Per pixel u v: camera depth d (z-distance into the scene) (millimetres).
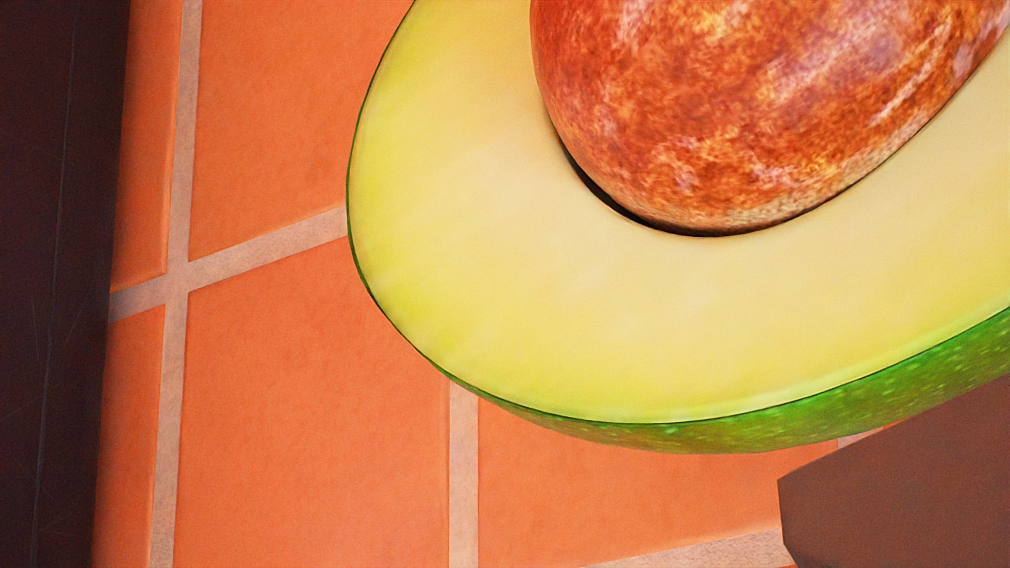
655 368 167
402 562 240
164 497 274
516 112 186
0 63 279
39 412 270
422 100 192
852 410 163
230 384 270
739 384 163
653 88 163
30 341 271
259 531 258
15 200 275
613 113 167
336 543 248
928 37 163
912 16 162
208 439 270
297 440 258
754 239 169
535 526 229
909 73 163
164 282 286
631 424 166
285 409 261
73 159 285
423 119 191
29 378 270
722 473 214
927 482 56
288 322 266
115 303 293
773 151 163
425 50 195
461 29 194
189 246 284
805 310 164
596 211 177
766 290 166
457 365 176
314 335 262
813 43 160
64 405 273
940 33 163
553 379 171
